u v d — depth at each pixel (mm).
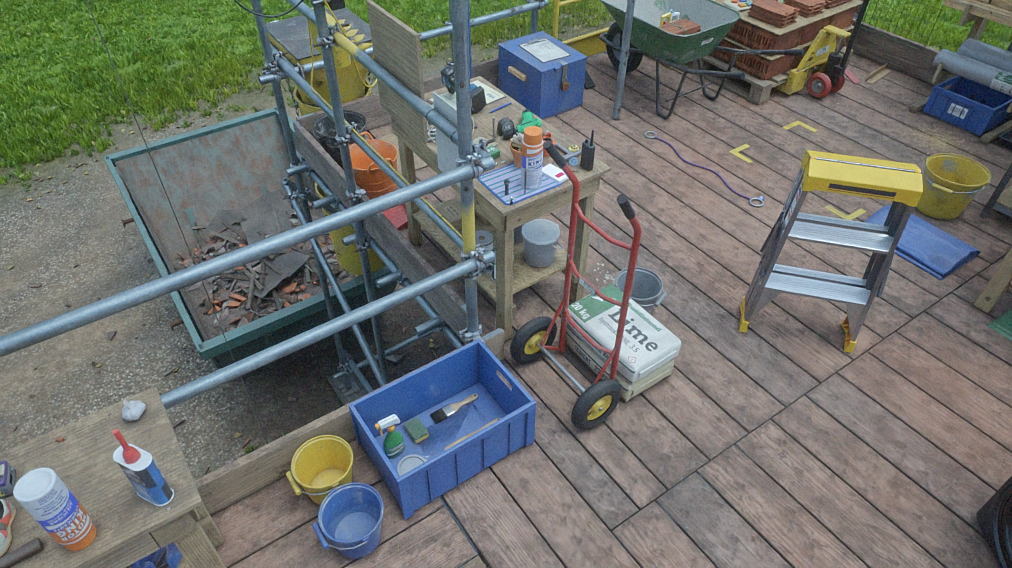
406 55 2655
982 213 3919
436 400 2925
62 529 1597
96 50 11116
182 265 7066
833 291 3032
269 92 10103
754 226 3866
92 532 1685
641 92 5006
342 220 2137
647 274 3331
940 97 4650
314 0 2963
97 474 1824
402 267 3556
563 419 2912
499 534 2540
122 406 1984
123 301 1871
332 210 4967
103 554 1677
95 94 9943
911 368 3117
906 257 3660
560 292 3478
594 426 2886
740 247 3734
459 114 2252
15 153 8840
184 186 7266
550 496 2651
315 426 2665
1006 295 3460
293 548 2503
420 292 2533
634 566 2453
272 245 2043
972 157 4369
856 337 3126
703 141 4519
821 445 2820
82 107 9674
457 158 2379
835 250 3713
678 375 3086
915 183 2595
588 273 3582
